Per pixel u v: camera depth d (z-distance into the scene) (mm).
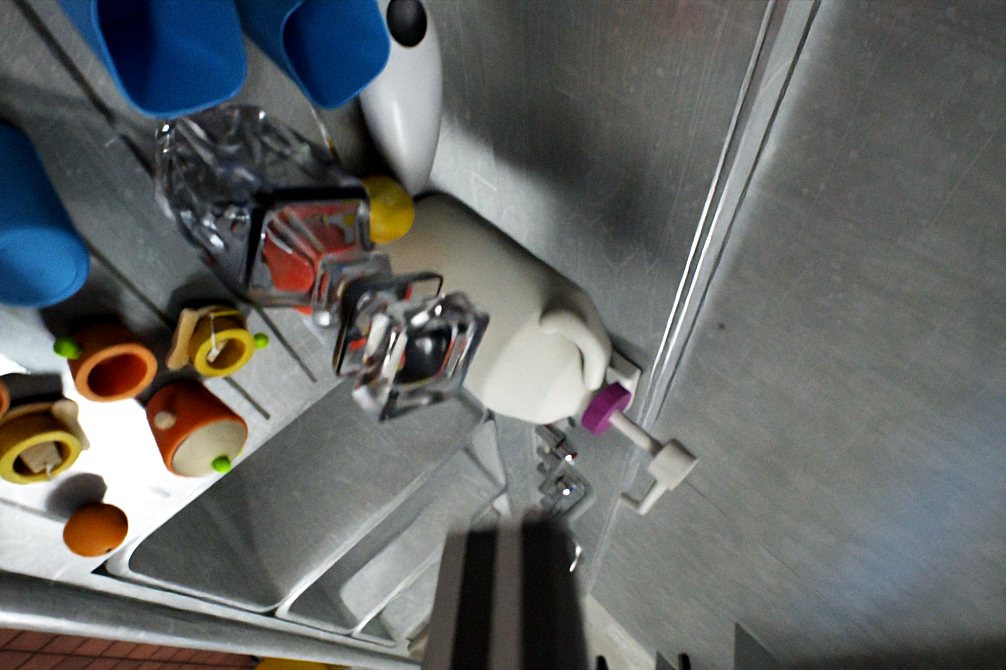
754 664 1112
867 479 573
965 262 363
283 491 1094
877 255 406
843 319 466
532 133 564
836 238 422
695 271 515
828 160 388
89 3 243
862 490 590
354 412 1161
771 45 334
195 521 973
